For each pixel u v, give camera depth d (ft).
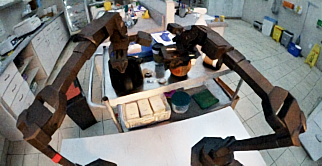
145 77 2.154
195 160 1.703
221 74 2.212
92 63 2.537
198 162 1.676
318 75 6.216
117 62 1.260
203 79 2.122
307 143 2.640
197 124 2.201
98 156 1.768
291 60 7.714
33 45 4.976
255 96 5.338
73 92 3.567
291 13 8.245
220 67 2.248
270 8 10.411
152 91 1.896
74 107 3.607
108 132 4.368
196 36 1.136
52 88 0.753
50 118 0.641
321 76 6.094
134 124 2.710
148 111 2.717
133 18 4.263
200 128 2.138
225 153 1.269
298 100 4.808
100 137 2.028
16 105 3.205
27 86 4.178
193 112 2.906
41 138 0.562
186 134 2.072
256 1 11.782
